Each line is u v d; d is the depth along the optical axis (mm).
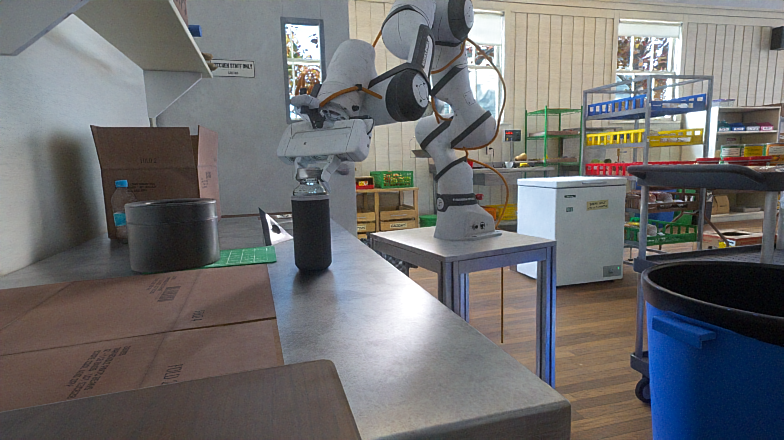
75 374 411
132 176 1213
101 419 170
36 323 551
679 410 1075
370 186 4944
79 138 1326
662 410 1140
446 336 489
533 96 6009
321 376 197
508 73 5845
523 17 5835
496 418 338
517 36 5841
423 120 1371
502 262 1210
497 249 1194
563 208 3330
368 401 361
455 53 1237
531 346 2394
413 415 340
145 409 176
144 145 1204
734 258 1835
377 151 5476
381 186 4913
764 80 7126
